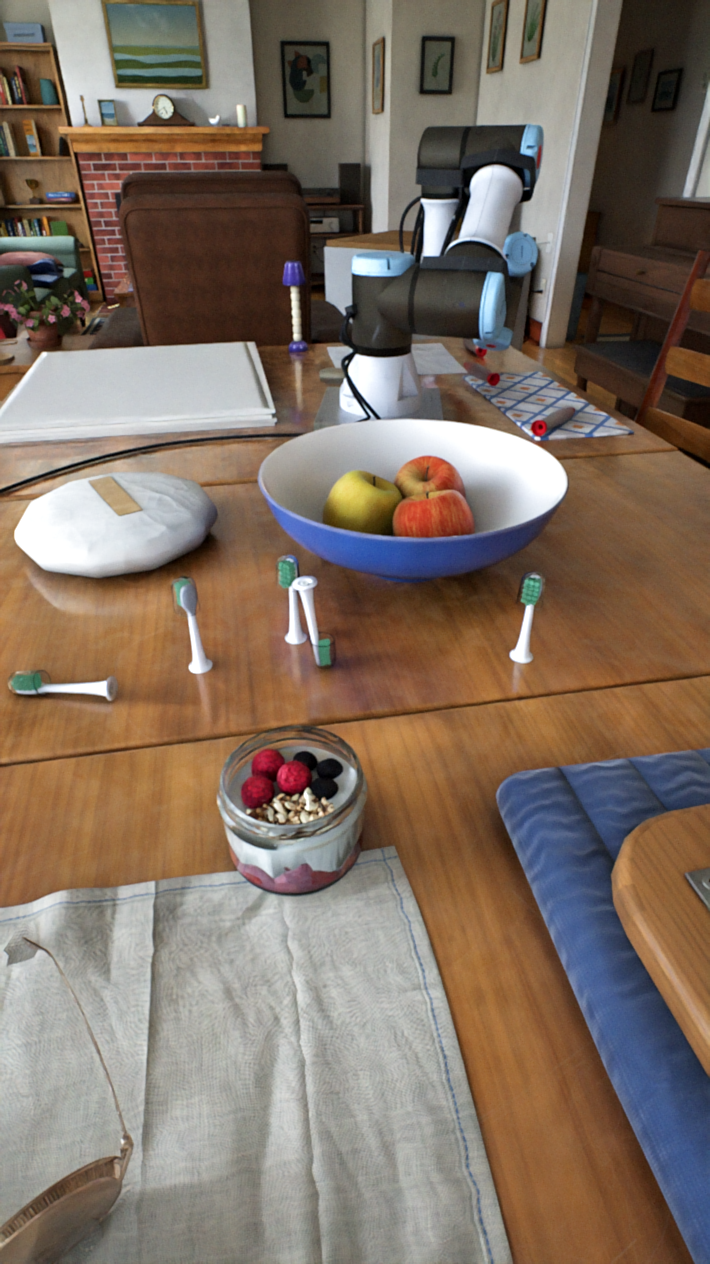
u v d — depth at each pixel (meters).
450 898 0.365
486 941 0.345
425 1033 0.308
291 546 0.702
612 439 0.956
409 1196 0.260
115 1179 0.238
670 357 1.335
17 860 0.387
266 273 1.804
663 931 0.291
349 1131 0.277
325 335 2.126
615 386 2.395
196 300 1.821
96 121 5.373
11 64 5.400
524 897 0.366
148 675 0.528
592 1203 0.259
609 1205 0.258
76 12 4.994
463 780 0.434
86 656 0.549
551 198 4.318
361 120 6.056
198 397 1.050
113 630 0.579
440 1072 0.295
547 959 0.337
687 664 0.535
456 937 0.347
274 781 0.375
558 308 4.469
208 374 1.161
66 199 5.805
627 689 0.508
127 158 5.520
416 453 0.748
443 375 1.241
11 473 0.865
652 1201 0.259
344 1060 0.299
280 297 1.861
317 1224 0.252
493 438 0.711
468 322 0.892
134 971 0.332
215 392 1.072
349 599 0.617
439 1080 0.293
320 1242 0.248
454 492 0.599
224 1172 0.266
